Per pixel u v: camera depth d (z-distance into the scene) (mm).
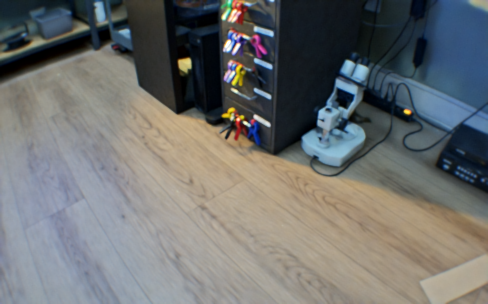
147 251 812
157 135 1230
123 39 1737
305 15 908
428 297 697
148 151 1150
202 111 1345
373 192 996
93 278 732
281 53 917
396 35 1319
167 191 992
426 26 1194
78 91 1547
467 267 751
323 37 1015
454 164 1031
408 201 962
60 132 1247
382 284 737
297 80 1028
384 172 1072
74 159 1106
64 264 755
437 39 1182
